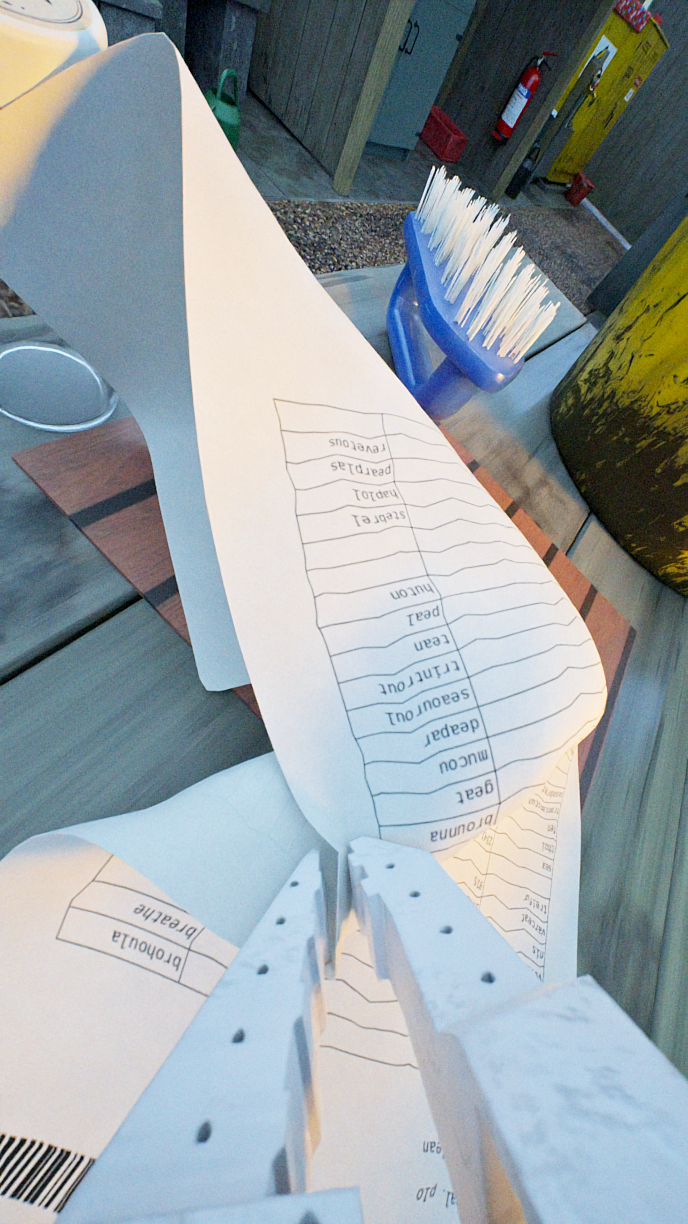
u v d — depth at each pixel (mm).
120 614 143
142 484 162
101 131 94
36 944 91
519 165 3589
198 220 83
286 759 100
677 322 248
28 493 146
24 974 90
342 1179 105
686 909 199
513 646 102
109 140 96
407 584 104
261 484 96
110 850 76
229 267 89
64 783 118
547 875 166
